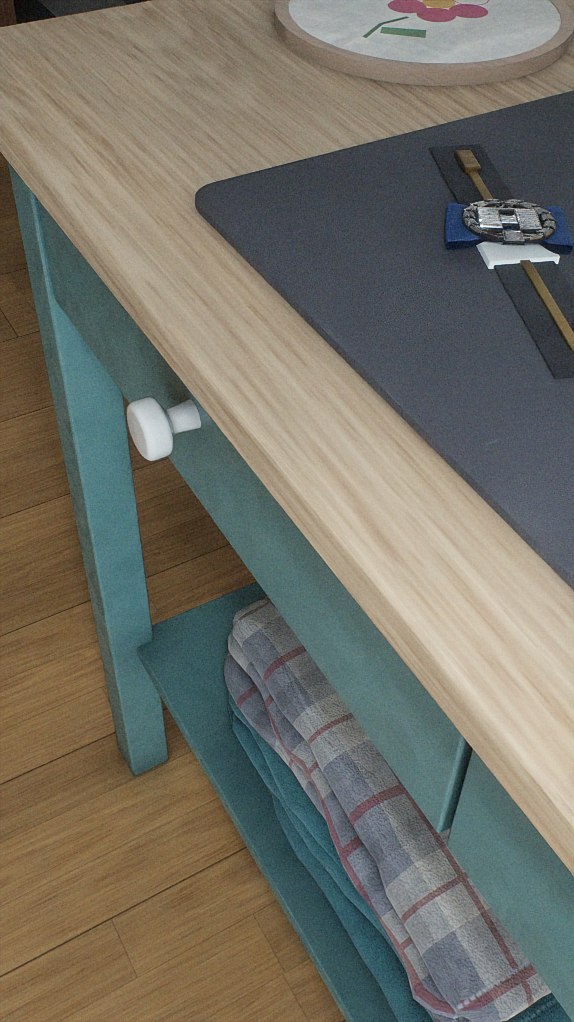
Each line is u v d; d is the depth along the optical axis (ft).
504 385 1.185
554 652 0.932
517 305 1.290
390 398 1.169
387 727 1.343
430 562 1.007
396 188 1.515
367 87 1.806
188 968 3.136
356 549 1.021
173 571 4.281
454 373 1.199
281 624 2.528
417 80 1.811
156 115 1.712
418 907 2.053
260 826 2.707
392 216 1.456
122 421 2.499
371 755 2.241
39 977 3.110
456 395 1.170
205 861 3.380
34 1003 3.057
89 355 2.320
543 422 1.139
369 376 1.195
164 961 3.150
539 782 0.845
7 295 5.713
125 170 1.573
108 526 2.711
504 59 1.830
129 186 1.537
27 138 1.644
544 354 1.217
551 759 0.853
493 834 1.170
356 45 1.868
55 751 3.664
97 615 3.059
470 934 2.016
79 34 1.957
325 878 2.541
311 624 1.463
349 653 1.371
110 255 1.405
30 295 5.716
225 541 4.407
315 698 2.354
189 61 1.874
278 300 1.328
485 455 1.098
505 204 1.422
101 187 1.533
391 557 1.011
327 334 1.253
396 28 1.930
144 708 3.351
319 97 1.773
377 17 1.969
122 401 2.460
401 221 1.447
